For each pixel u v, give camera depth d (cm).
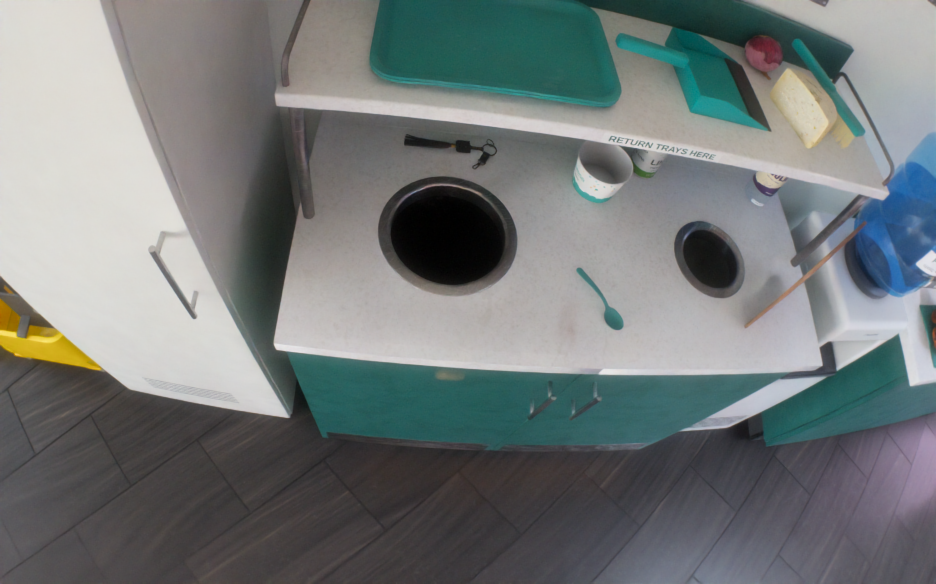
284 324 86.2
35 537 127.3
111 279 86.5
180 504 147.0
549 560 151.6
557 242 100.5
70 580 122.6
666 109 76.2
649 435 152.2
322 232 96.0
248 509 150.4
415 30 77.1
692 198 110.8
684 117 75.9
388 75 69.2
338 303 89.3
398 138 109.3
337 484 159.1
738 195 113.4
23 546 123.9
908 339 105.5
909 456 174.1
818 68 80.7
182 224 69.4
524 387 106.1
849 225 111.9
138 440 155.6
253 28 87.2
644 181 111.4
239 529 146.2
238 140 89.3
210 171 76.9
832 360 124.4
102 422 156.1
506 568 149.3
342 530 151.2
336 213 98.4
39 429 149.0
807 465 172.7
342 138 107.8
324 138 107.4
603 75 76.3
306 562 143.8
